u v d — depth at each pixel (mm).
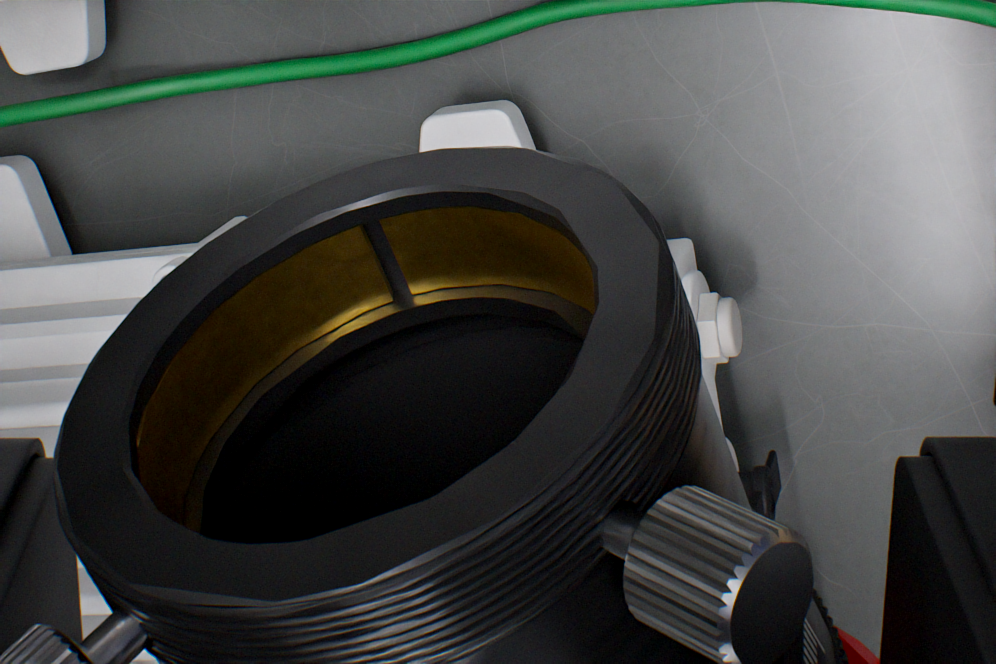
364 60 518
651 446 109
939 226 490
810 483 512
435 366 142
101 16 528
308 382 140
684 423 112
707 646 98
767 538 99
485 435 146
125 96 529
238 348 133
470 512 103
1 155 560
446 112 500
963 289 492
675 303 114
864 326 500
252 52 533
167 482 123
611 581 109
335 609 102
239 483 135
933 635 122
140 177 549
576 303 130
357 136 529
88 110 528
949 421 499
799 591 101
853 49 488
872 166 492
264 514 137
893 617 134
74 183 555
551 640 107
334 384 141
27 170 540
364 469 144
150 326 128
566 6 500
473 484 105
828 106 492
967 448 130
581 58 508
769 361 509
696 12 497
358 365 142
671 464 111
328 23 525
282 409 139
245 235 134
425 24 518
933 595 122
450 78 519
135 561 108
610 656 110
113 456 117
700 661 116
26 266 510
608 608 109
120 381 124
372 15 521
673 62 501
